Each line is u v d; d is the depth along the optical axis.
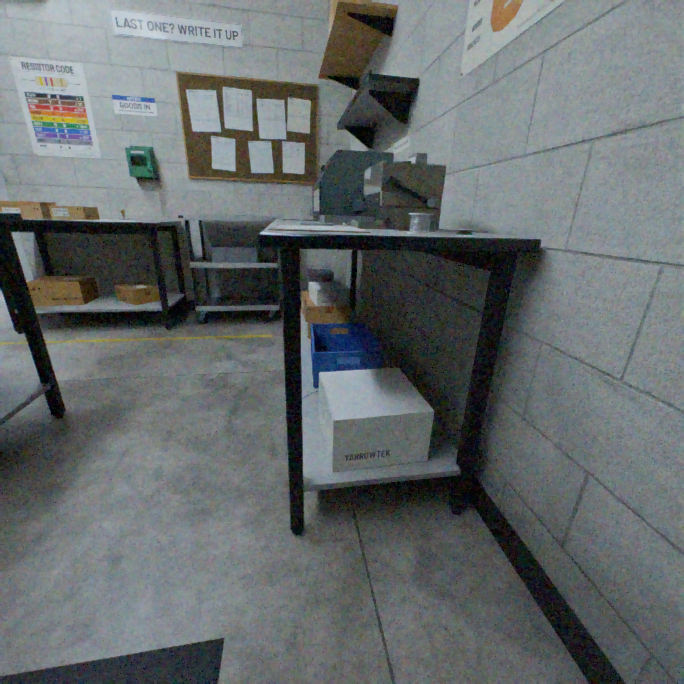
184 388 1.769
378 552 0.939
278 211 2.974
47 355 1.404
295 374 0.794
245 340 2.457
